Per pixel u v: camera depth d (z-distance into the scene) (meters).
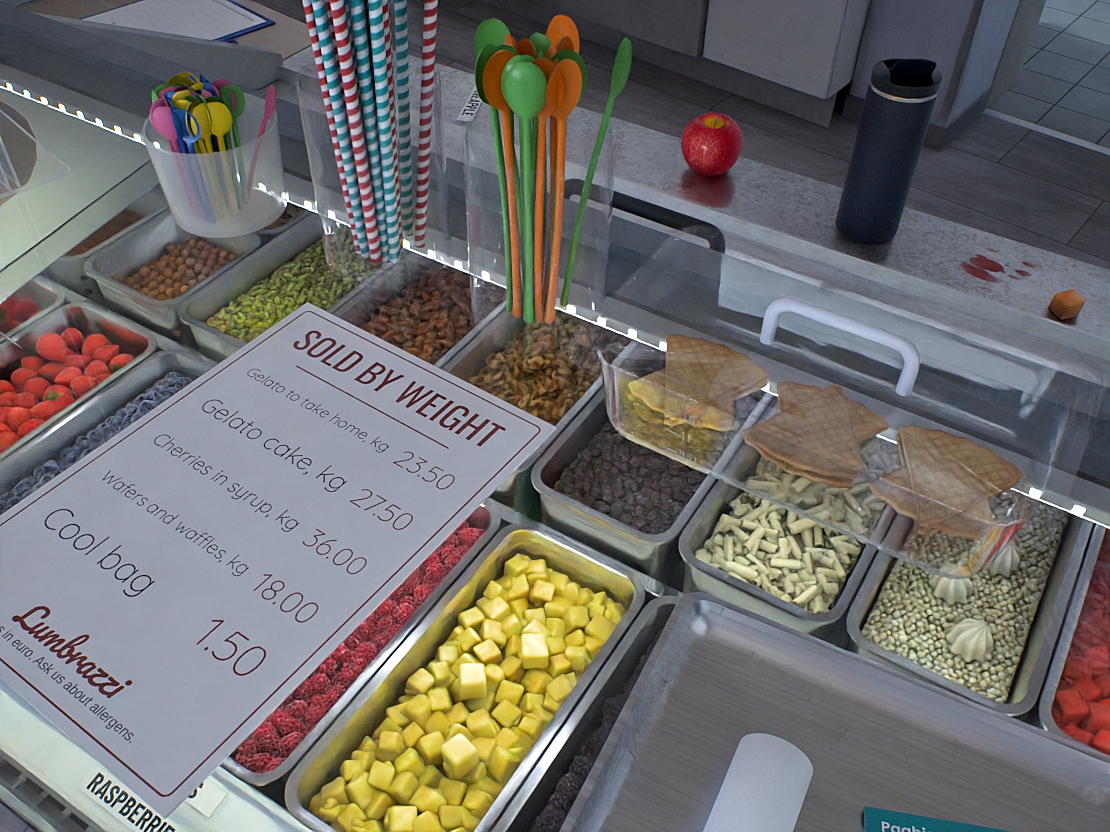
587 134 1.377
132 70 0.948
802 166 3.121
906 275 1.112
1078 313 1.099
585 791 0.432
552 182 0.615
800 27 3.092
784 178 1.301
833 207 1.254
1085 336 1.042
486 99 0.572
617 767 0.449
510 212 0.612
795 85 3.210
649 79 3.530
